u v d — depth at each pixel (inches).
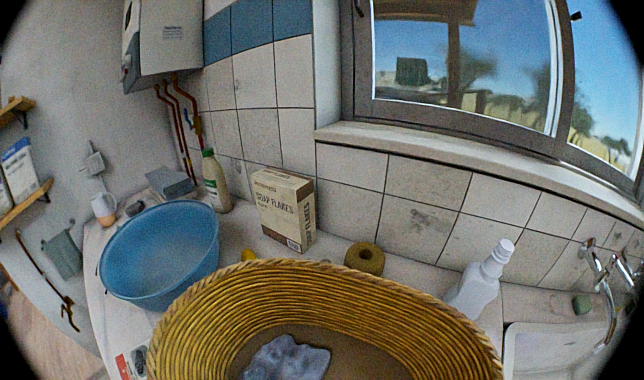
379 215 15.38
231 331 8.83
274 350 8.36
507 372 4.05
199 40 17.10
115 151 22.19
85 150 16.82
